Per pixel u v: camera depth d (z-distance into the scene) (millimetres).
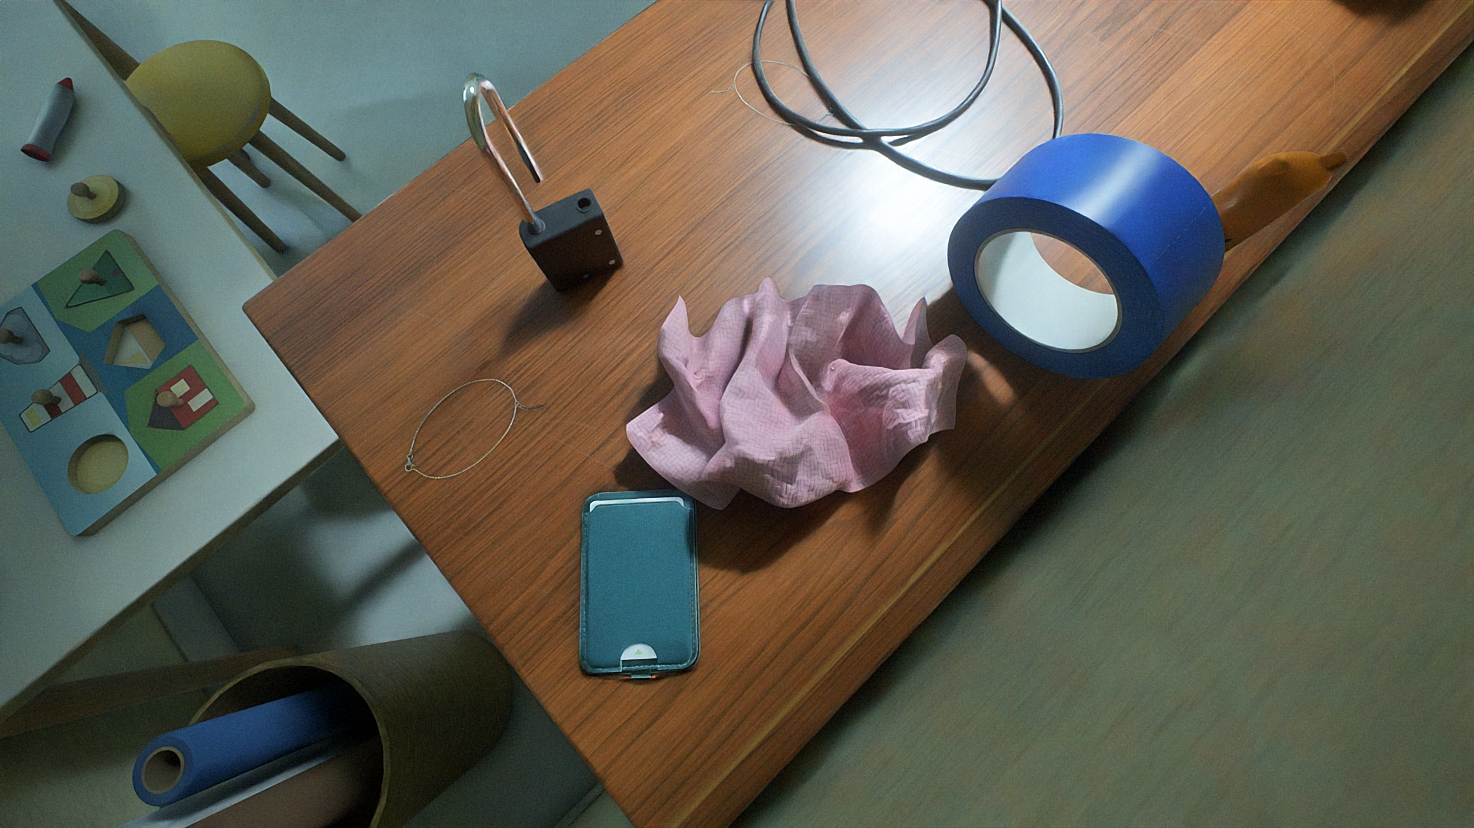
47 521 602
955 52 402
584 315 358
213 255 675
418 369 351
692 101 395
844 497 329
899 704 292
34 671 567
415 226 375
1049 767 171
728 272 364
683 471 315
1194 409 303
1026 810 164
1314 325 272
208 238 681
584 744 300
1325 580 147
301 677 802
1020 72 398
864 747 283
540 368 350
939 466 332
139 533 598
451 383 349
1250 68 396
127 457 613
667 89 398
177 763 573
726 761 297
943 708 252
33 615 580
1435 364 182
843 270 363
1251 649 148
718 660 309
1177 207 241
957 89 395
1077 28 406
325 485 1144
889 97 394
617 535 318
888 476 331
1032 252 336
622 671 306
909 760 238
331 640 1073
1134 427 353
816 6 414
